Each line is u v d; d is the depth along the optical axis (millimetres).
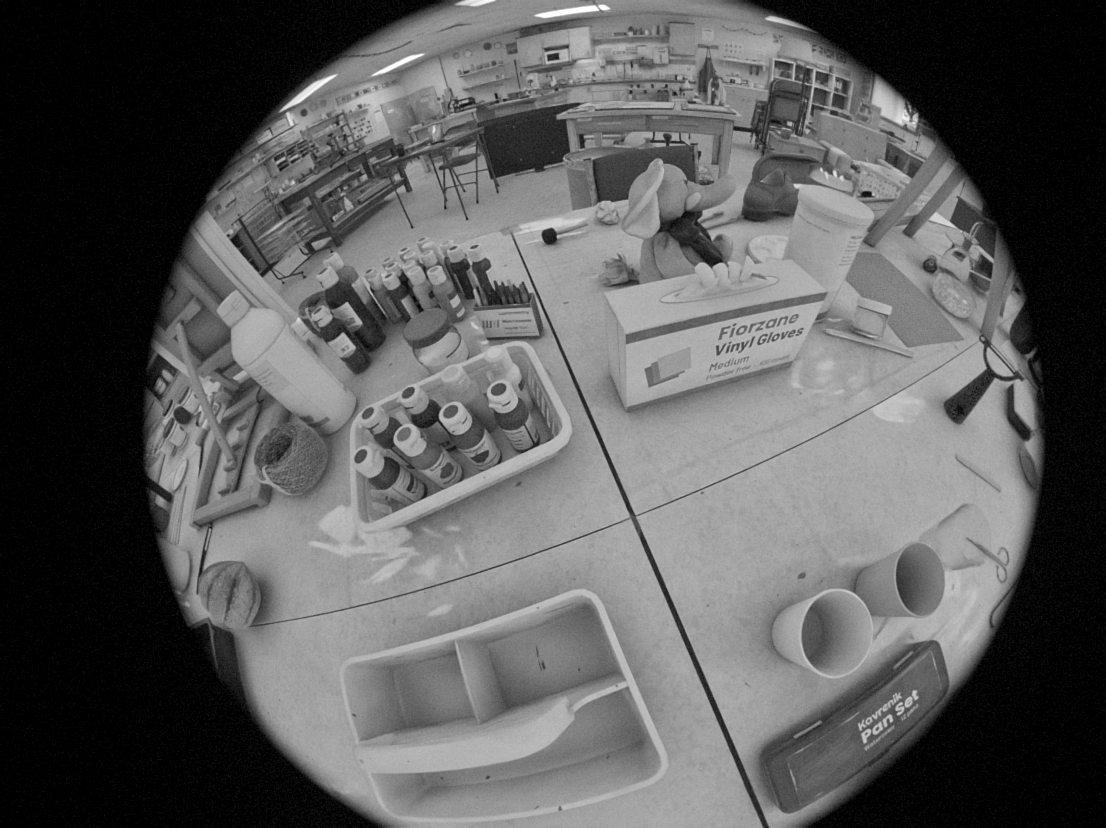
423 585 294
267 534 333
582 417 388
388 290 499
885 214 509
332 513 346
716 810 159
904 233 648
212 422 355
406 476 309
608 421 381
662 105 1594
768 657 231
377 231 2939
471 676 204
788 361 390
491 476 290
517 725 129
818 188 342
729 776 177
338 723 208
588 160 729
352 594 289
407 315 519
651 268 456
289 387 327
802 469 323
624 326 285
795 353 379
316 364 361
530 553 306
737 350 342
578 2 2293
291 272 2904
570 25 3522
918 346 405
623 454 356
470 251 468
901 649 204
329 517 343
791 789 144
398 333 529
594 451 361
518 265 605
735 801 161
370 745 127
